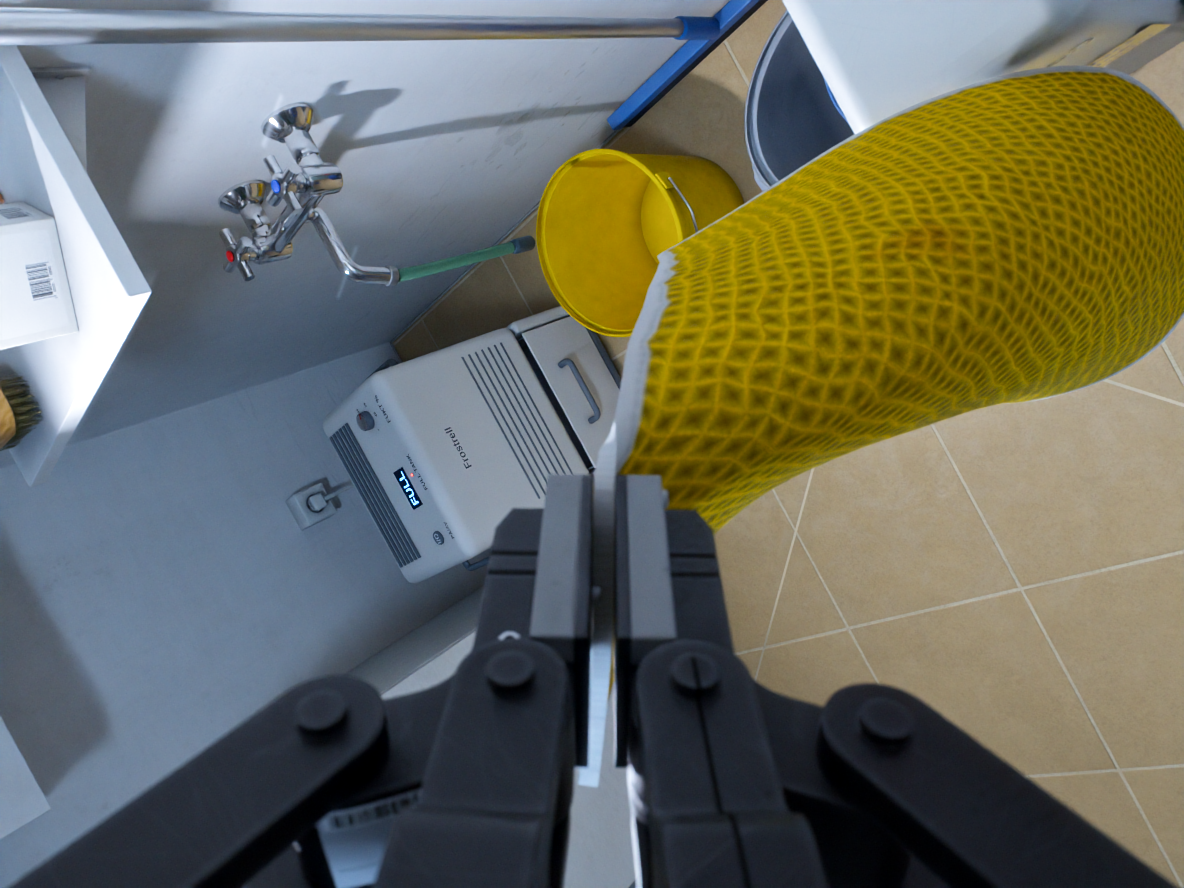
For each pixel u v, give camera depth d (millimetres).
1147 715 1341
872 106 296
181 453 1788
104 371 755
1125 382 1199
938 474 1416
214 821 77
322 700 87
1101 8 273
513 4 981
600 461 129
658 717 86
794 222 204
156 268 1143
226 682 1695
